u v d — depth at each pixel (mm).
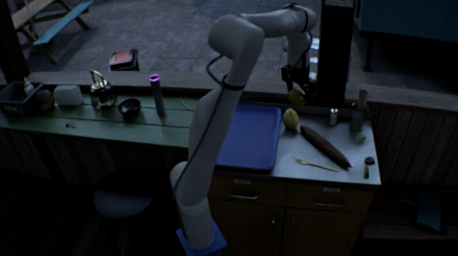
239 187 1456
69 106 1773
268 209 1516
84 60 4433
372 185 1273
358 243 2027
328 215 1463
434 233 1512
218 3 5793
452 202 1645
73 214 2364
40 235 2205
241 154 1433
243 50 675
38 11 4380
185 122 1578
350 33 1352
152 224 1930
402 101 1518
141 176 1621
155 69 3998
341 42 1390
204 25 4982
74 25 5752
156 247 1612
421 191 1703
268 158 1400
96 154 2265
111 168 2329
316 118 1617
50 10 6984
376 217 1655
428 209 1635
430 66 3754
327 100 1598
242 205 1534
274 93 1632
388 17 3058
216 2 5848
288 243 1670
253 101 1671
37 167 2590
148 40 4717
